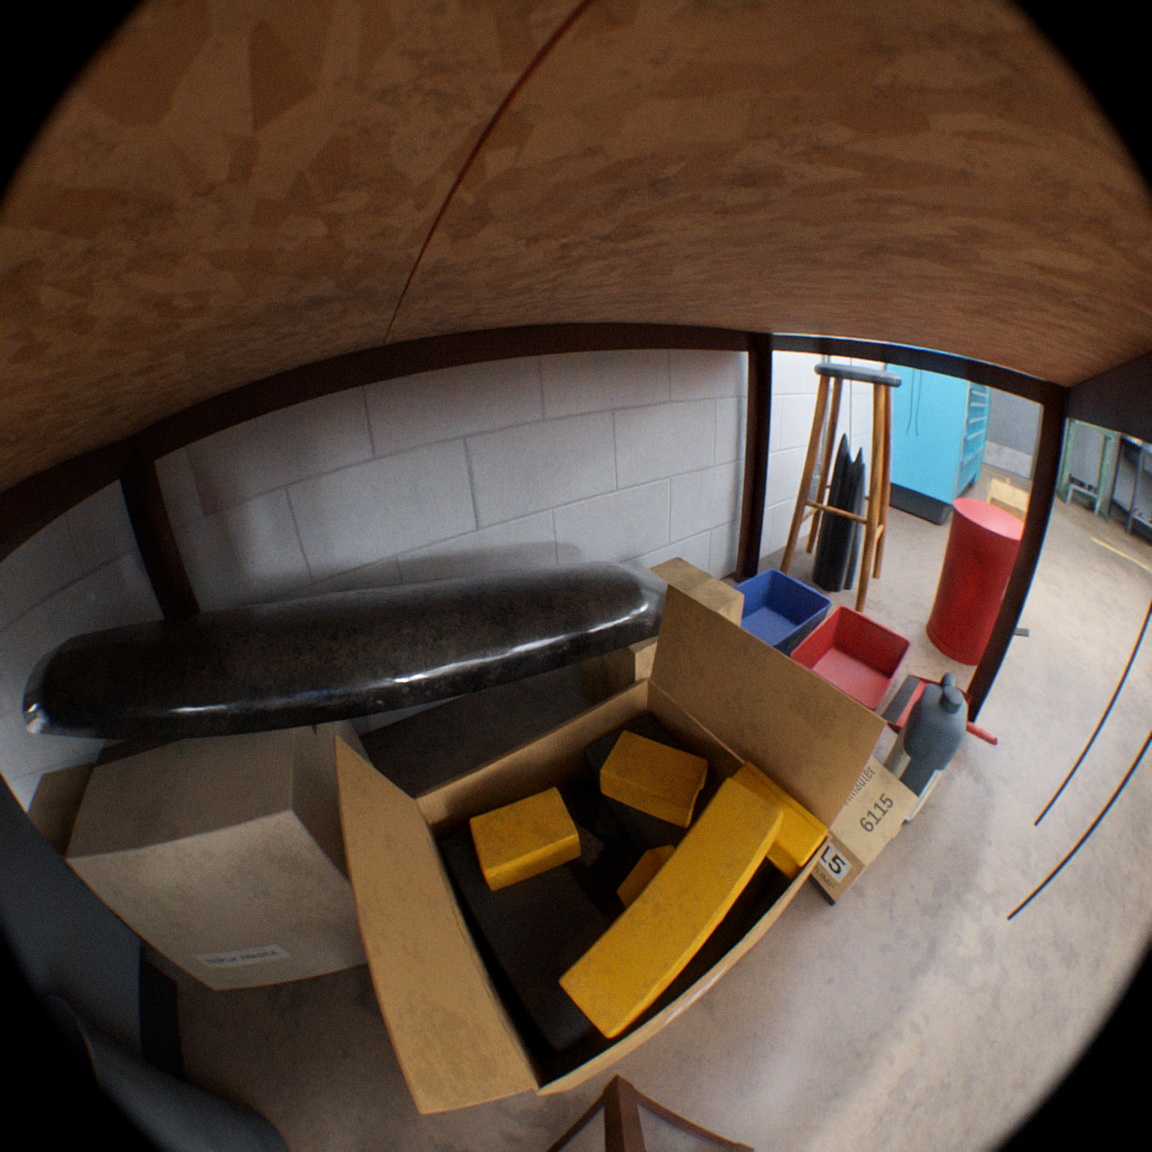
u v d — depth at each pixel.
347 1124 0.196
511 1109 0.280
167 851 0.240
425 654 0.521
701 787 0.492
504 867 0.382
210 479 0.580
